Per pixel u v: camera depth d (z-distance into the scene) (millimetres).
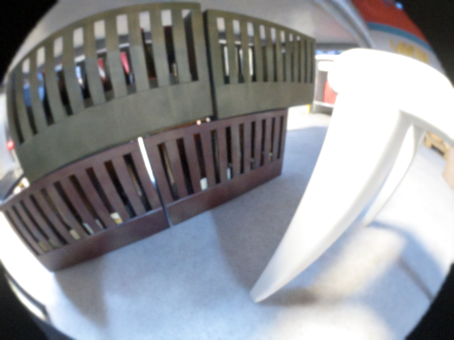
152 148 358
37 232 228
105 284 313
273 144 599
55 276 277
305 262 141
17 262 214
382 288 234
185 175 549
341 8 249
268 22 349
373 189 85
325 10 255
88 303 248
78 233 315
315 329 215
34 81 128
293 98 548
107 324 216
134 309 270
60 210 267
